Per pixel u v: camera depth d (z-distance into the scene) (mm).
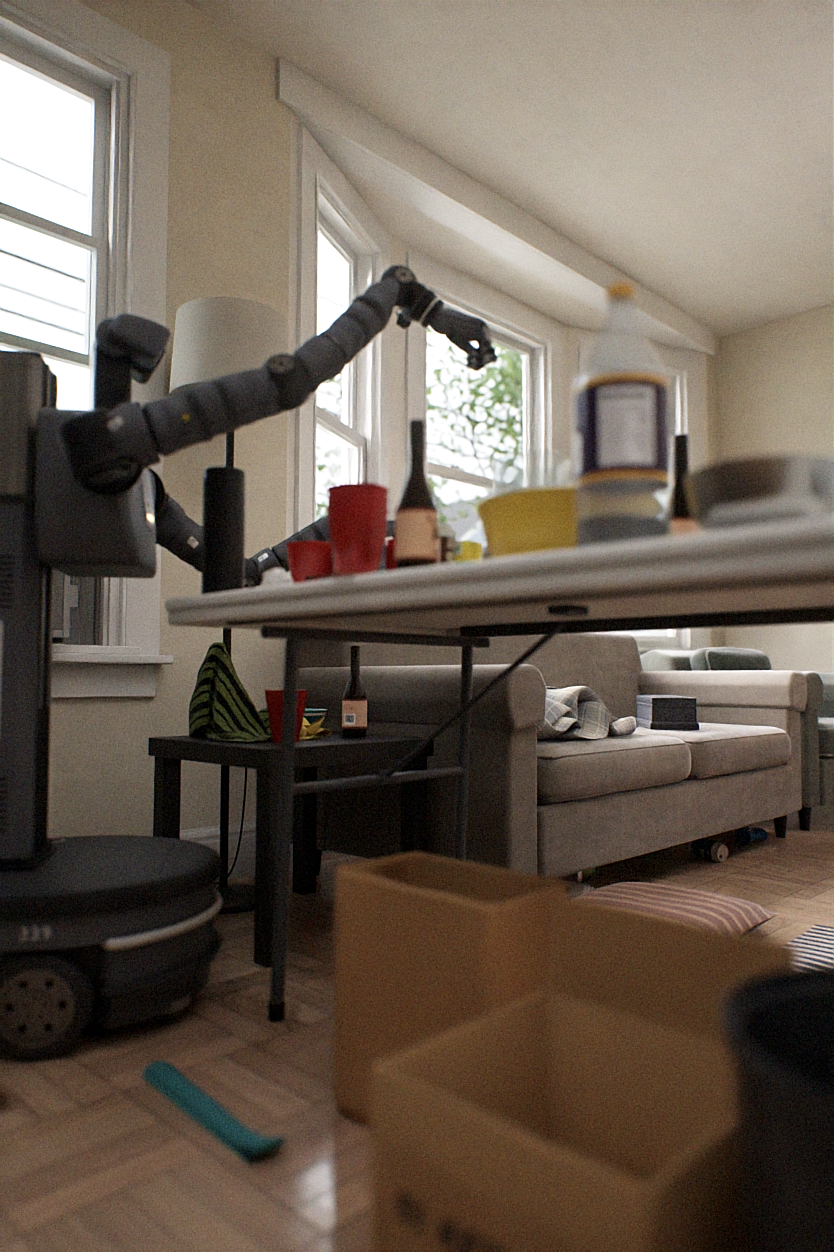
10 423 1562
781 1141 494
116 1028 1477
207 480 1576
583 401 979
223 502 1567
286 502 2803
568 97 3021
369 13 2642
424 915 1097
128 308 2414
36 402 1582
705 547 844
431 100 3038
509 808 2049
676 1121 799
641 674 3697
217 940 1633
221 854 2324
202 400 1424
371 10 2630
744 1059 520
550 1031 900
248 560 2105
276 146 2827
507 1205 627
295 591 1297
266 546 2739
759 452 4926
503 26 2693
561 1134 886
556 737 2393
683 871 2702
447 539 1486
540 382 4529
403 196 3395
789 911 2237
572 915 895
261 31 2717
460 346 1653
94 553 1521
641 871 2700
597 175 3487
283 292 2825
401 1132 704
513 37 2739
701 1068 785
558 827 2163
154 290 2470
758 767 3025
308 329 2930
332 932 2040
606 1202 571
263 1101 1223
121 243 2426
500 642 3084
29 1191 1007
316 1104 1215
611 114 3111
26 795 1533
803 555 782
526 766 2096
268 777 1810
